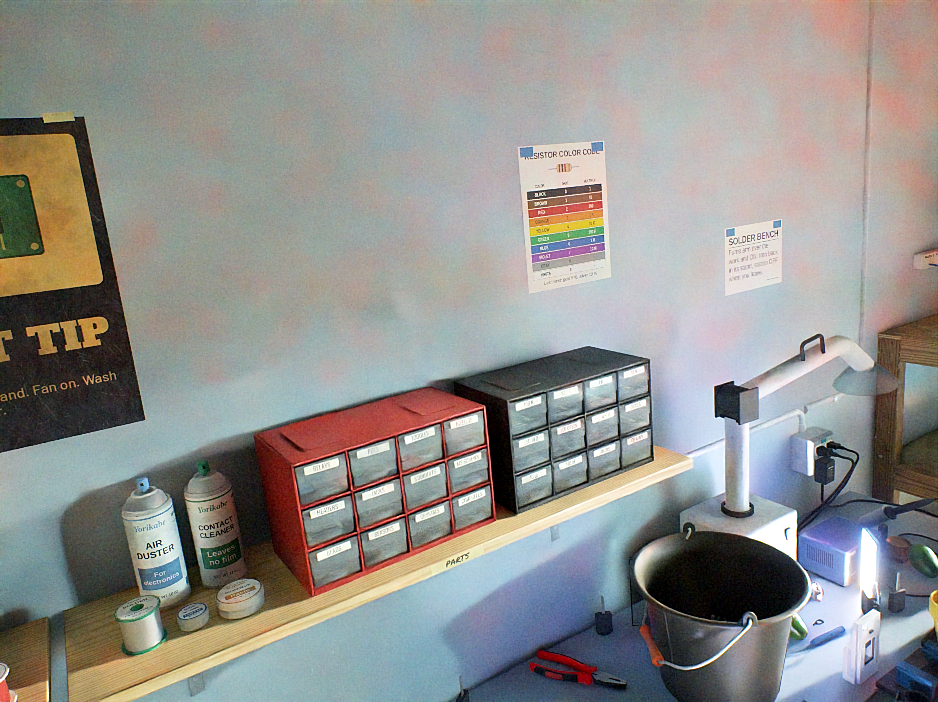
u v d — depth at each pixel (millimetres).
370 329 1182
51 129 903
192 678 1103
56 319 936
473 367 1304
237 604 921
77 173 925
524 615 1462
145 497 948
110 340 974
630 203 1451
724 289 1647
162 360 1015
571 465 1186
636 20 1389
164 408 1026
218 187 1022
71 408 961
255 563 1069
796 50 1659
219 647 872
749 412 1496
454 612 1364
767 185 1675
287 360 1114
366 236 1154
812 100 1718
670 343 1576
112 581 1023
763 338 1753
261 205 1058
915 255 2070
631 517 1592
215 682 1128
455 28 1184
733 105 1572
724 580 1438
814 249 1812
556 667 1439
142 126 958
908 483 2025
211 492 980
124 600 1002
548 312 1379
